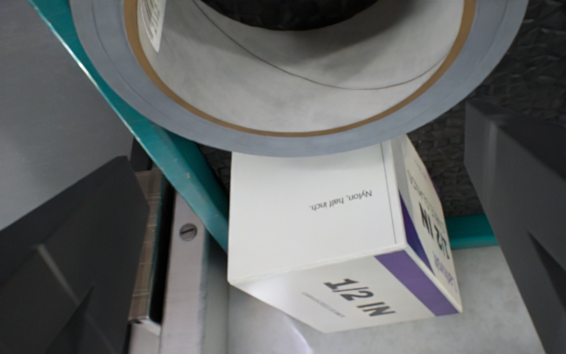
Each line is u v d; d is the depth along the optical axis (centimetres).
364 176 20.4
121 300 6.8
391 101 15.6
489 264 32.3
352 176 20.6
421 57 15.0
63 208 6.0
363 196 20.0
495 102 22.6
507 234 6.2
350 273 20.3
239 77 17.2
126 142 75.3
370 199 19.8
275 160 23.0
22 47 72.8
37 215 6.0
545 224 5.1
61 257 5.7
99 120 73.1
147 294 29.7
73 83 73.2
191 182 24.9
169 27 15.4
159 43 14.5
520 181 5.5
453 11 13.3
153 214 32.5
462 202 30.6
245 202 22.7
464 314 31.1
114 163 7.0
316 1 17.7
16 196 63.2
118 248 6.8
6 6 76.3
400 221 18.8
